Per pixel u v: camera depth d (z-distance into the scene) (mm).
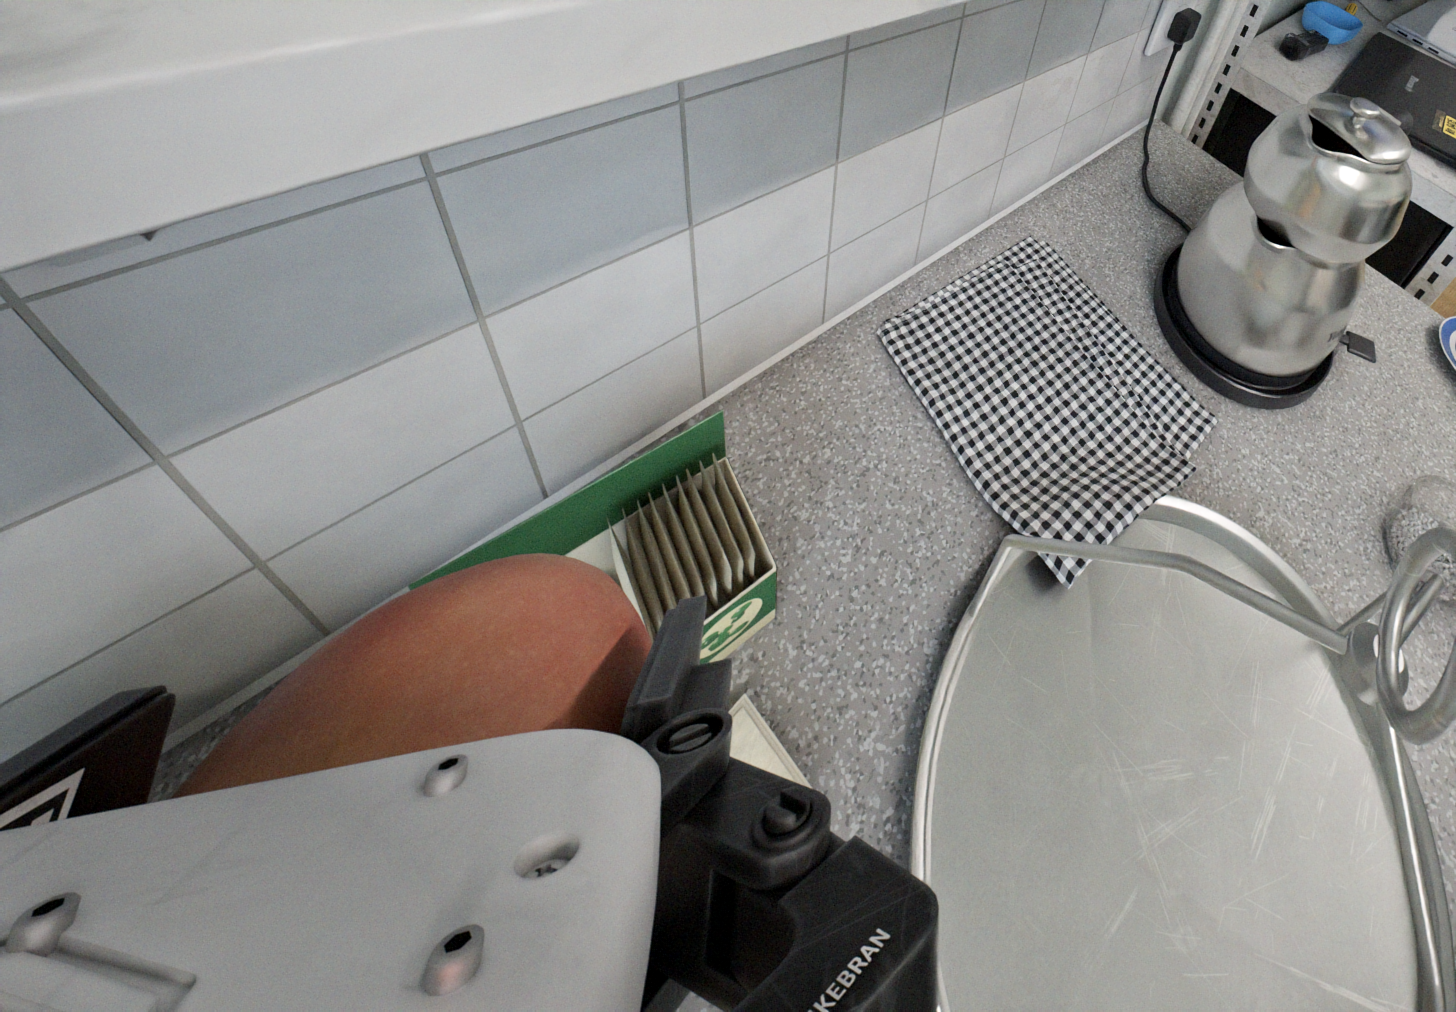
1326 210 516
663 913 84
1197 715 401
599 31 99
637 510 362
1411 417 633
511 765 72
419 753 73
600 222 337
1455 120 1005
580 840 63
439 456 333
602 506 339
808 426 490
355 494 307
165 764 289
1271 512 523
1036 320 615
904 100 484
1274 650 441
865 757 353
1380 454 591
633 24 102
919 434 506
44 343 199
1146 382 591
